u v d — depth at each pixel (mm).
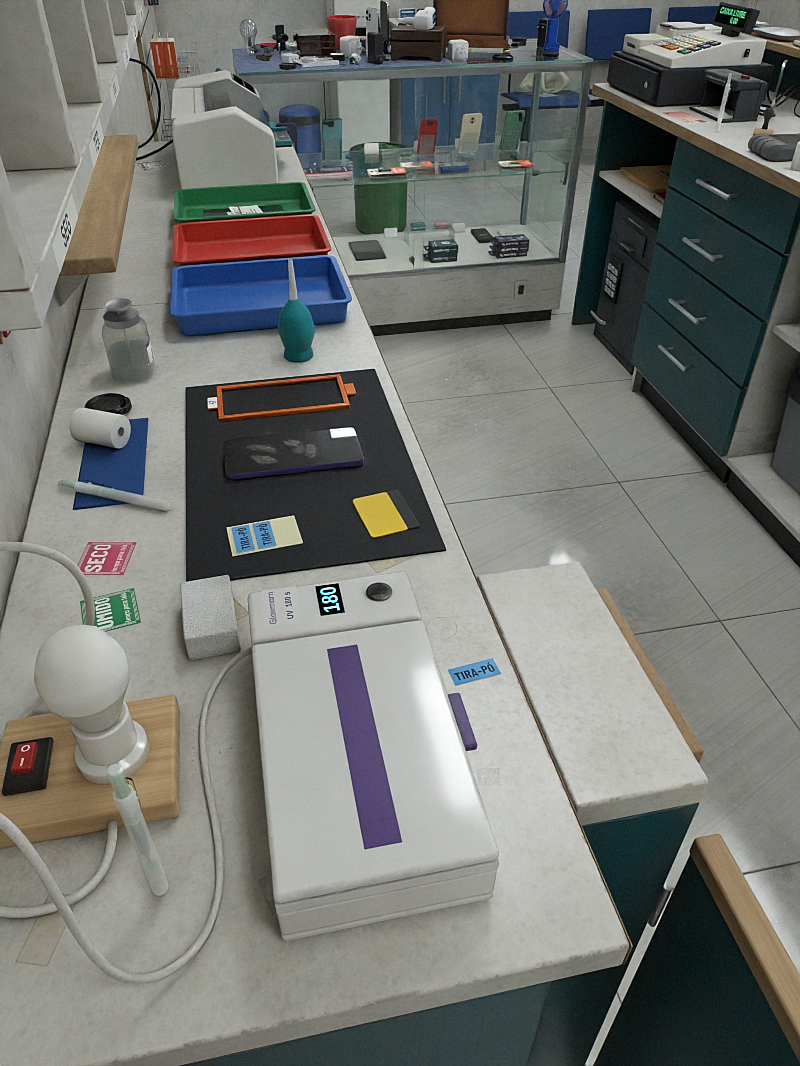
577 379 2909
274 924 513
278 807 510
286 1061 507
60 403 1035
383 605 653
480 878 499
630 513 2284
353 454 917
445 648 699
